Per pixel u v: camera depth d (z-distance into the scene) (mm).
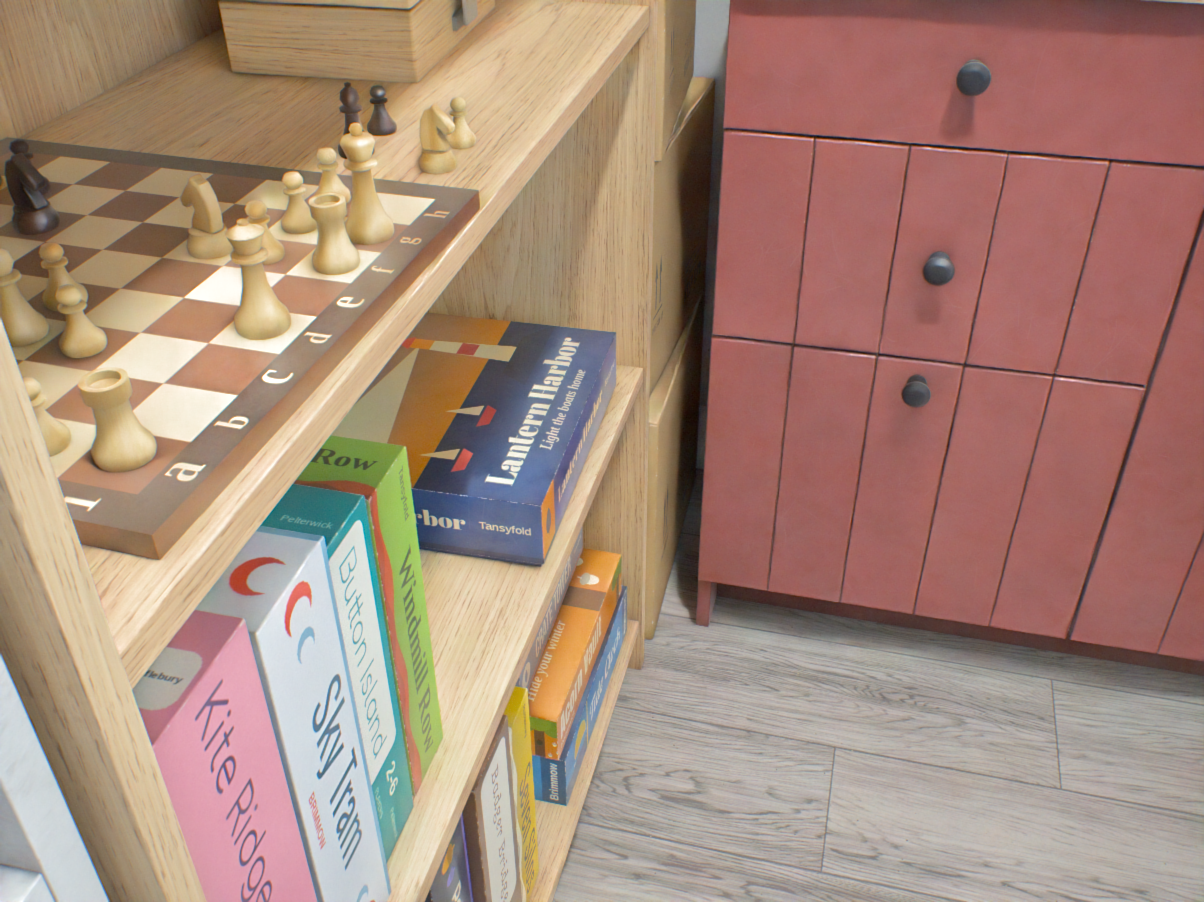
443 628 930
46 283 574
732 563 1493
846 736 1437
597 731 1331
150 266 589
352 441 691
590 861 1294
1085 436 1264
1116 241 1134
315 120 798
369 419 1052
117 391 430
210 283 573
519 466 991
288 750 558
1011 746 1423
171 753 452
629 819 1339
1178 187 1091
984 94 1086
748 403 1347
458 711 859
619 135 1112
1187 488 1269
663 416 1397
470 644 916
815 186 1178
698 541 1746
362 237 605
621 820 1338
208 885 496
